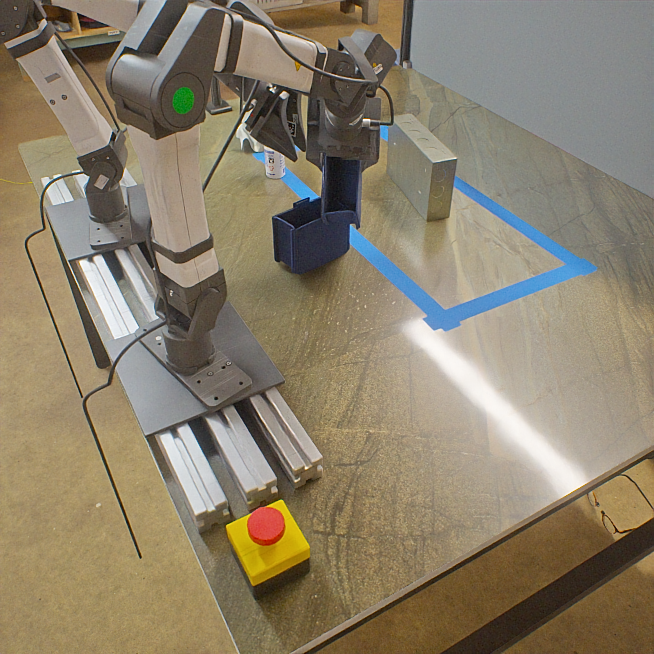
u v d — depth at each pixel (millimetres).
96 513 1575
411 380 928
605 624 1374
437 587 1435
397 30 4457
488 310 1048
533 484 794
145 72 620
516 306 1056
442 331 1009
